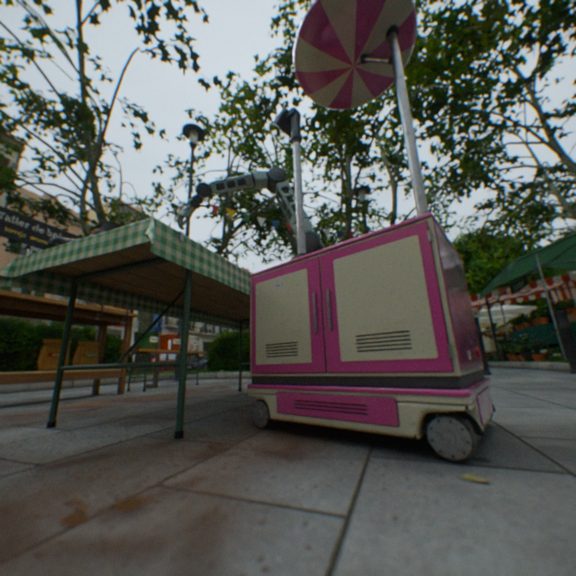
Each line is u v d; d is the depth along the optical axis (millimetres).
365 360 787
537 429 892
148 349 3040
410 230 767
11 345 3963
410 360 709
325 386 852
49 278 1296
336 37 1236
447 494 485
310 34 1242
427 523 401
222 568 325
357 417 765
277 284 1069
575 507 429
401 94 1127
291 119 1213
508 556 329
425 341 693
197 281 1503
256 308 1125
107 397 2445
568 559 321
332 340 869
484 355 3881
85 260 1167
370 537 373
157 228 909
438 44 4929
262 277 1135
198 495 512
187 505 476
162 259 1145
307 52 1308
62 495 531
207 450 783
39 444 915
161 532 400
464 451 613
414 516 420
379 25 1200
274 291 1074
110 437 977
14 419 1433
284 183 1511
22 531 413
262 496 500
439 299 689
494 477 547
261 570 319
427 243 731
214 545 365
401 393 702
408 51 1329
